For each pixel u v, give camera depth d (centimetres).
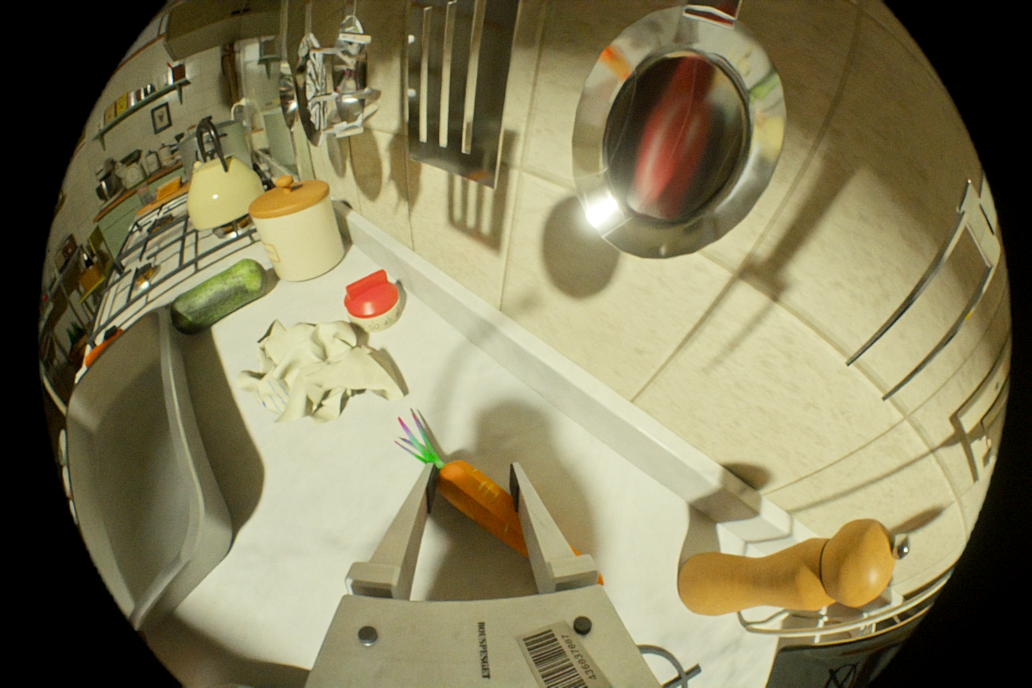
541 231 18.5
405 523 11.1
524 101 13.7
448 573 14.8
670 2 6.5
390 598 6.9
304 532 14.0
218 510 11.0
